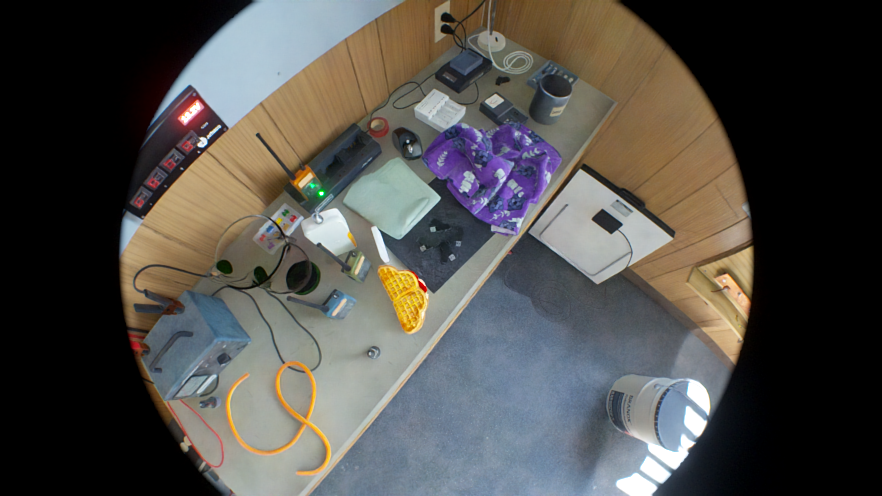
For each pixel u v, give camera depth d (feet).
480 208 2.327
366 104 2.615
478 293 5.050
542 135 2.650
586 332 4.857
